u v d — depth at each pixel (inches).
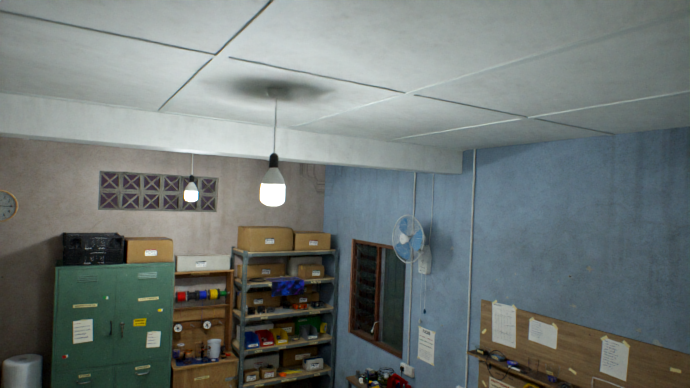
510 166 138.42
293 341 214.94
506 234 138.85
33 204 174.66
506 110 89.34
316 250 218.11
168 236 200.27
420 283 172.17
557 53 54.90
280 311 211.69
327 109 94.98
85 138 97.42
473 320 149.04
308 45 56.20
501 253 140.23
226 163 212.99
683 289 98.51
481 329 145.10
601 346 112.41
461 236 154.85
